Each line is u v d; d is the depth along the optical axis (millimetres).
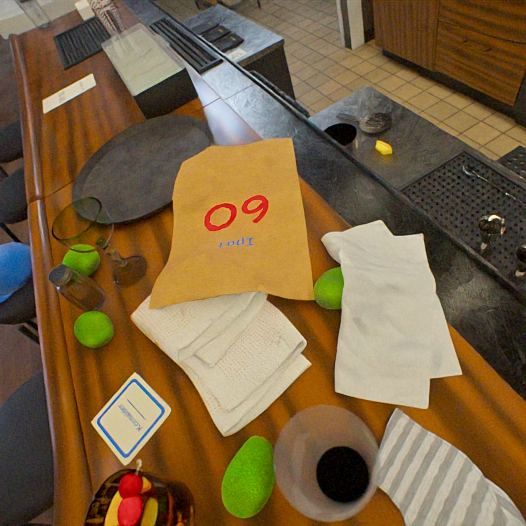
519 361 446
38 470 842
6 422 937
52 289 711
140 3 1694
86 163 919
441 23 2091
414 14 2226
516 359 449
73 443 514
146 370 563
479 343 472
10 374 1992
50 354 612
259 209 695
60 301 696
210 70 1096
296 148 788
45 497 814
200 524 426
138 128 964
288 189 704
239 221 690
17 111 4135
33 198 913
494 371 438
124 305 649
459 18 1976
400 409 440
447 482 384
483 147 2029
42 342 633
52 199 905
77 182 885
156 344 579
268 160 769
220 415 476
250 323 545
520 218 839
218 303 559
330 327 525
